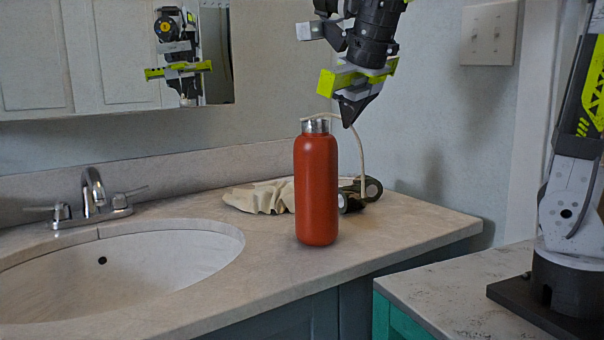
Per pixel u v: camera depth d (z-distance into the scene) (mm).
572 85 477
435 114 955
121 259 866
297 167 706
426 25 941
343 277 655
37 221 877
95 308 831
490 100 842
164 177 1004
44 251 781
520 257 700
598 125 472
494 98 834
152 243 884
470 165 900
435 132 962
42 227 847
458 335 506
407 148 1037
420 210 894
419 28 958
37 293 769
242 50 1077
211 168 1064
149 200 994
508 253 715
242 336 592
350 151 1215
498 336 503
